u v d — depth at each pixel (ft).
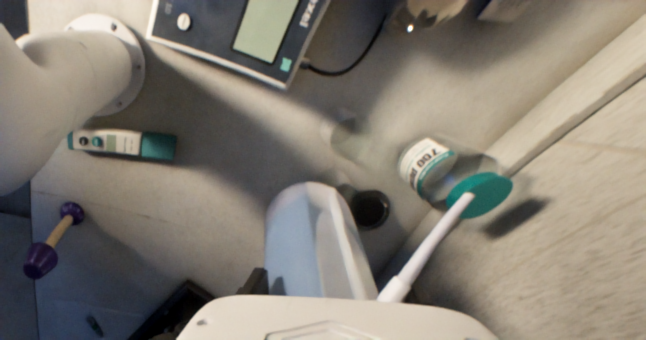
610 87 0.884
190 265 1.909
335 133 1.205
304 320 0.328
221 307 0.400
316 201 0.717
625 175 0.822
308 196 0.723
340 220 0.664
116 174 1.601
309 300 0.365
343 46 0.993
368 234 1.485
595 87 0.908
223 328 0.355
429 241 0.387
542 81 0.980
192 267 1.916
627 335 0.731
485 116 1.045
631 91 0.880
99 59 0.890
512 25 0.915
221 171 1.474
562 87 0.972
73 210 1.752
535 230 0.929
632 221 0.784
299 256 0.599
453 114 1.055
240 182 1.490
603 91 0.891
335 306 0.340
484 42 0.938
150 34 1.022
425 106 1.055
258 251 1.738
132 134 1.375
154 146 1.391
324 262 0.570
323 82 1.083
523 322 0.889
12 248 4.465
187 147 1.427
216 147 1.395
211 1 0.896
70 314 2.428
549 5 0.892
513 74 0.975
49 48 0.706
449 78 0.996
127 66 1.128
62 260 2.084
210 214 1.651
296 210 0.705
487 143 1.094
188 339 0.358
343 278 0.562
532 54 0.947
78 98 0.774
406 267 0.414
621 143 0.851
